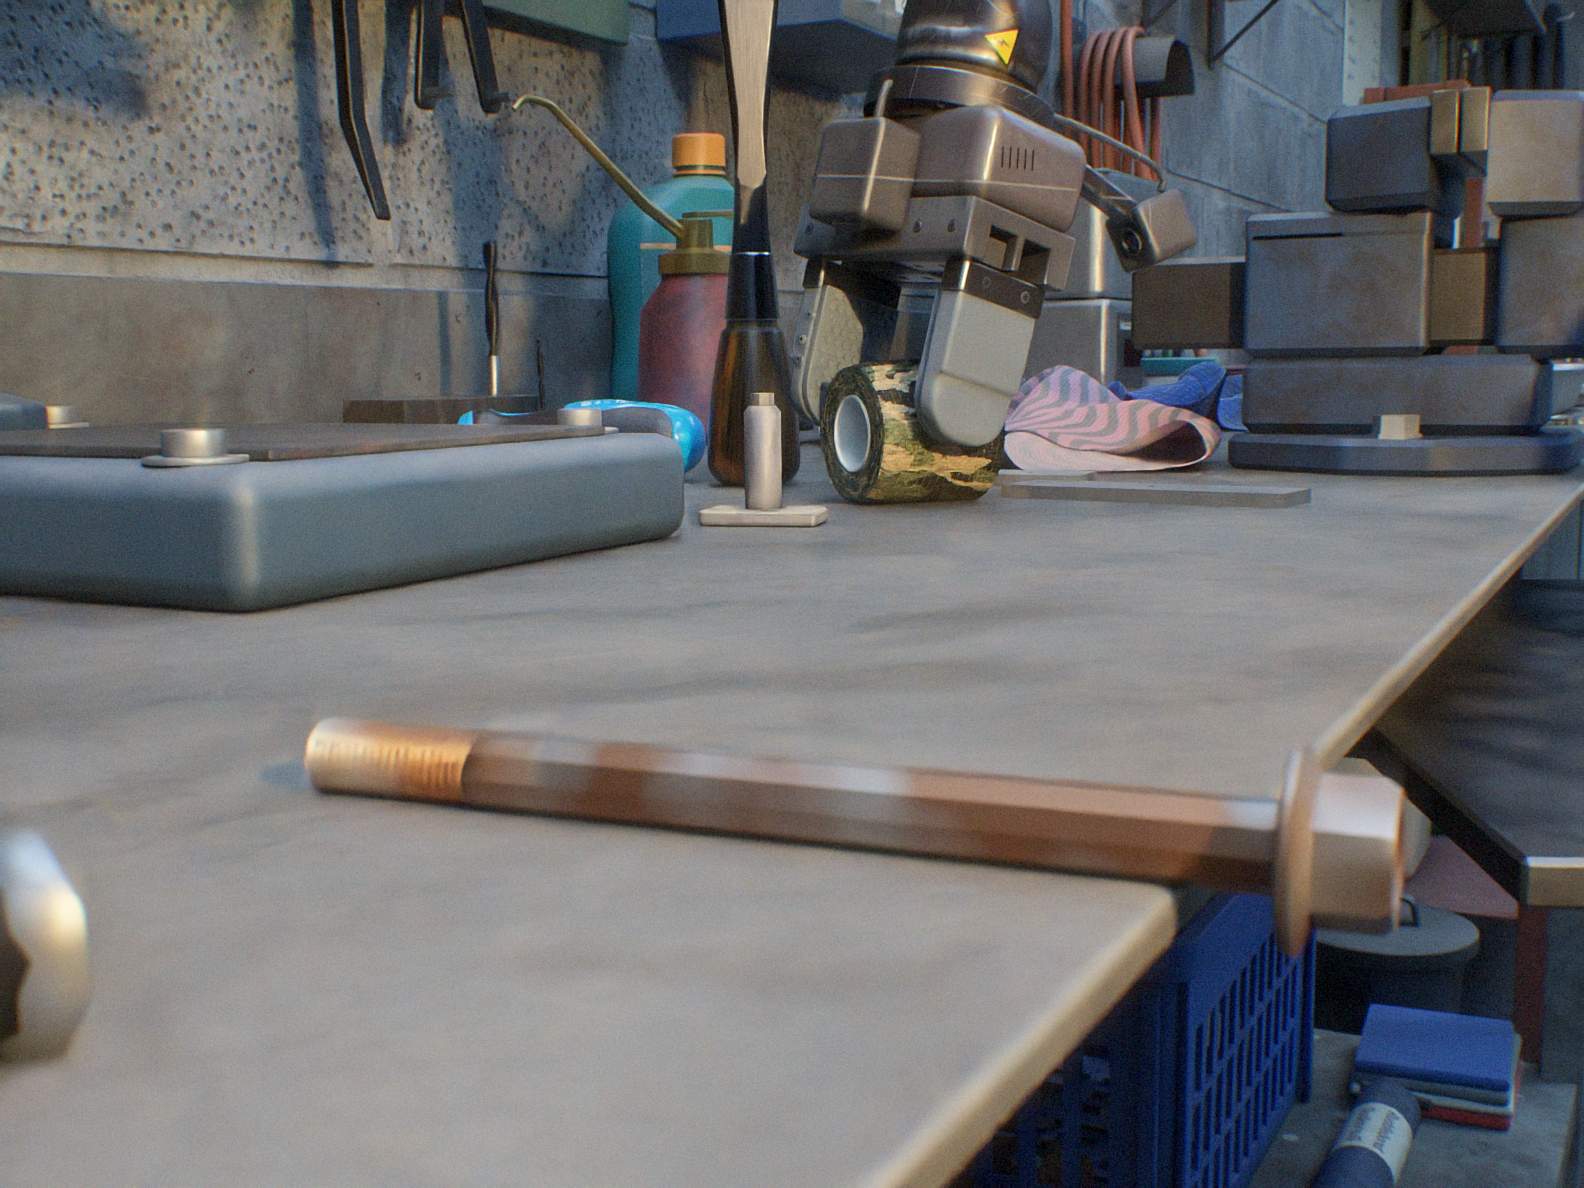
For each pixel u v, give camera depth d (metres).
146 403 0.953
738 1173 0.120
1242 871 0.179
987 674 0.306
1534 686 0.592
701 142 1.273
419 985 0.157
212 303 0.990
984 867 0.191
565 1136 0.126
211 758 0.248
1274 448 0.815
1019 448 0.854
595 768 0.209
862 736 0.257
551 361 1.280
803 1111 0.130
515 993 0.154
